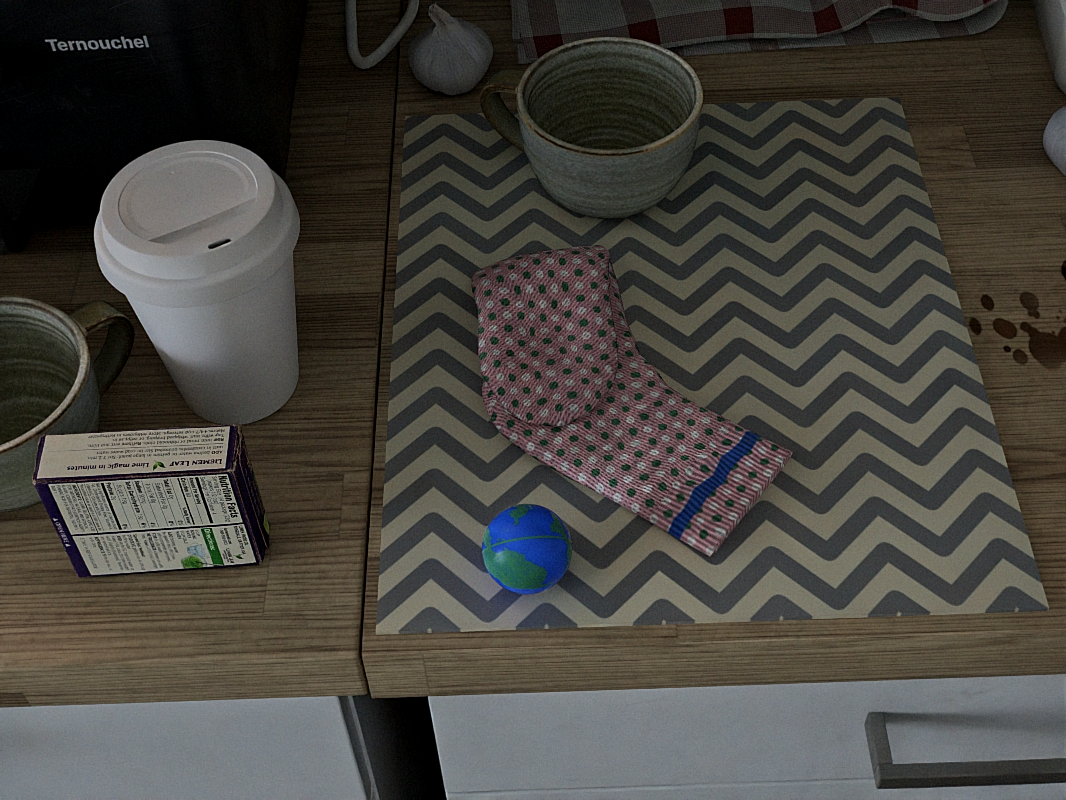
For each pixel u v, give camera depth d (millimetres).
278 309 664
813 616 632
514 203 810
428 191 819
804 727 733
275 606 646
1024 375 720
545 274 727
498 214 805
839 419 703
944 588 639
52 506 616
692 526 655
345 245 795
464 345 742
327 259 789
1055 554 651
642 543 659
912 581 642
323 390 728
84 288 780
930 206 798
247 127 741
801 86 873
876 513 666
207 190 639
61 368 704
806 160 826
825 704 715
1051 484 676
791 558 652
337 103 876
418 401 718
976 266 770
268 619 642
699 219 797
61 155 738
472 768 760
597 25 898
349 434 709
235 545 646
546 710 713
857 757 761
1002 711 725
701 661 640
